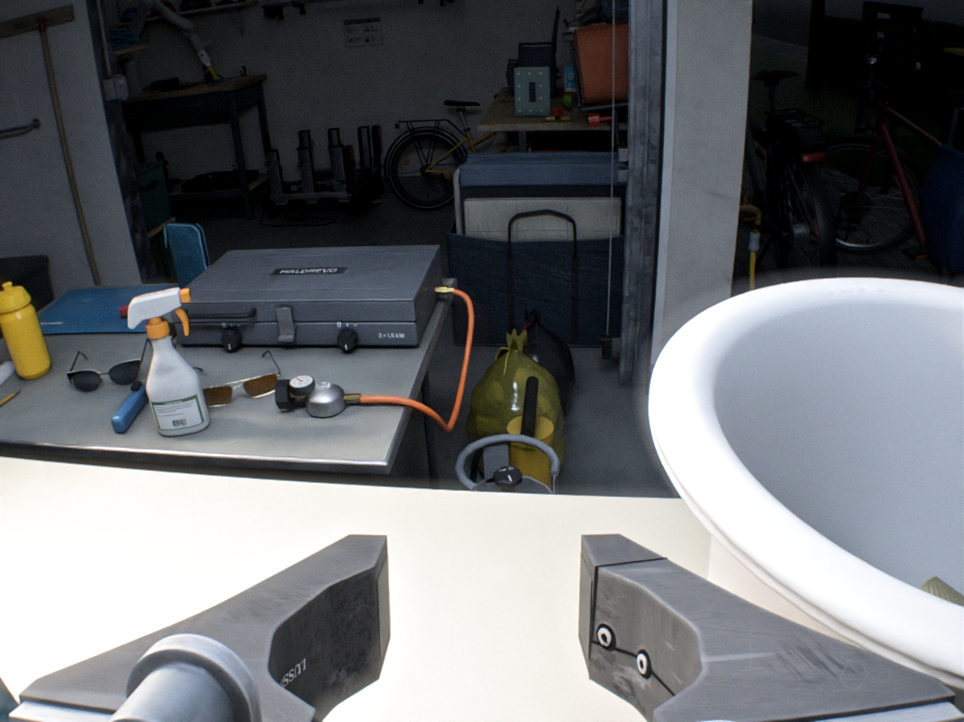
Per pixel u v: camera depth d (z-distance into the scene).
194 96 4.229
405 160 4.433
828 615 0.252
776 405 0.503
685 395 0.380
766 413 0.498
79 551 0.777
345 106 4.697
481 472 2.100
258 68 4.625
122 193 2.627
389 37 4.437
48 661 0.630
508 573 0.730
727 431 0.450
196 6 4.221
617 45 2.198
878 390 0.518
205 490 0.876
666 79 1.923
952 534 0.528
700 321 0.461
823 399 0.519
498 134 3.451
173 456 1.020
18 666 0.622
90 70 2.385
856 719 0.080
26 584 0.726
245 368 1.239
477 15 4.306
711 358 0.422
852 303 0.497
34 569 0.748
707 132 1.979
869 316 0.499
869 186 4.777
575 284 2.621
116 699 0.085
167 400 1.021
